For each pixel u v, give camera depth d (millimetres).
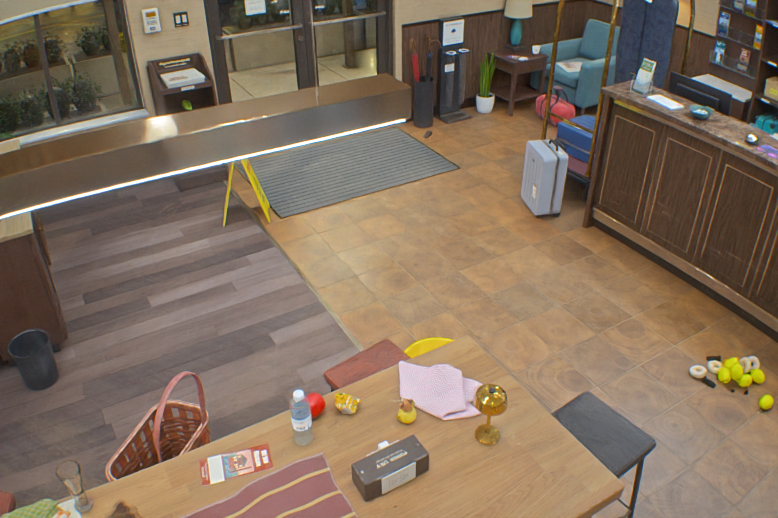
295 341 3810
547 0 6890
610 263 4459
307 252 4621
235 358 3694
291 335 3856
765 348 3680
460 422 2090
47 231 4915
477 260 4509
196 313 4047
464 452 1988
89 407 3377
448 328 3892
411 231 4849
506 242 4703
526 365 3616
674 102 4006
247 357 3700
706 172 3828
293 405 1929
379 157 5963
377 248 4655
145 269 4465
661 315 3972
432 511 1815
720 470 2958
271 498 1855
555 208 4929
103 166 1016
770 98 5162
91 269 4472
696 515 2753
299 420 1950
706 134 3662
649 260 4484
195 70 5251
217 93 5581
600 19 7062
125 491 1870
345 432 2061
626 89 4243
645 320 3935
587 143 5107
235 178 5634
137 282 4336
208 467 1948
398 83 1259
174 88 4996
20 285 3415
